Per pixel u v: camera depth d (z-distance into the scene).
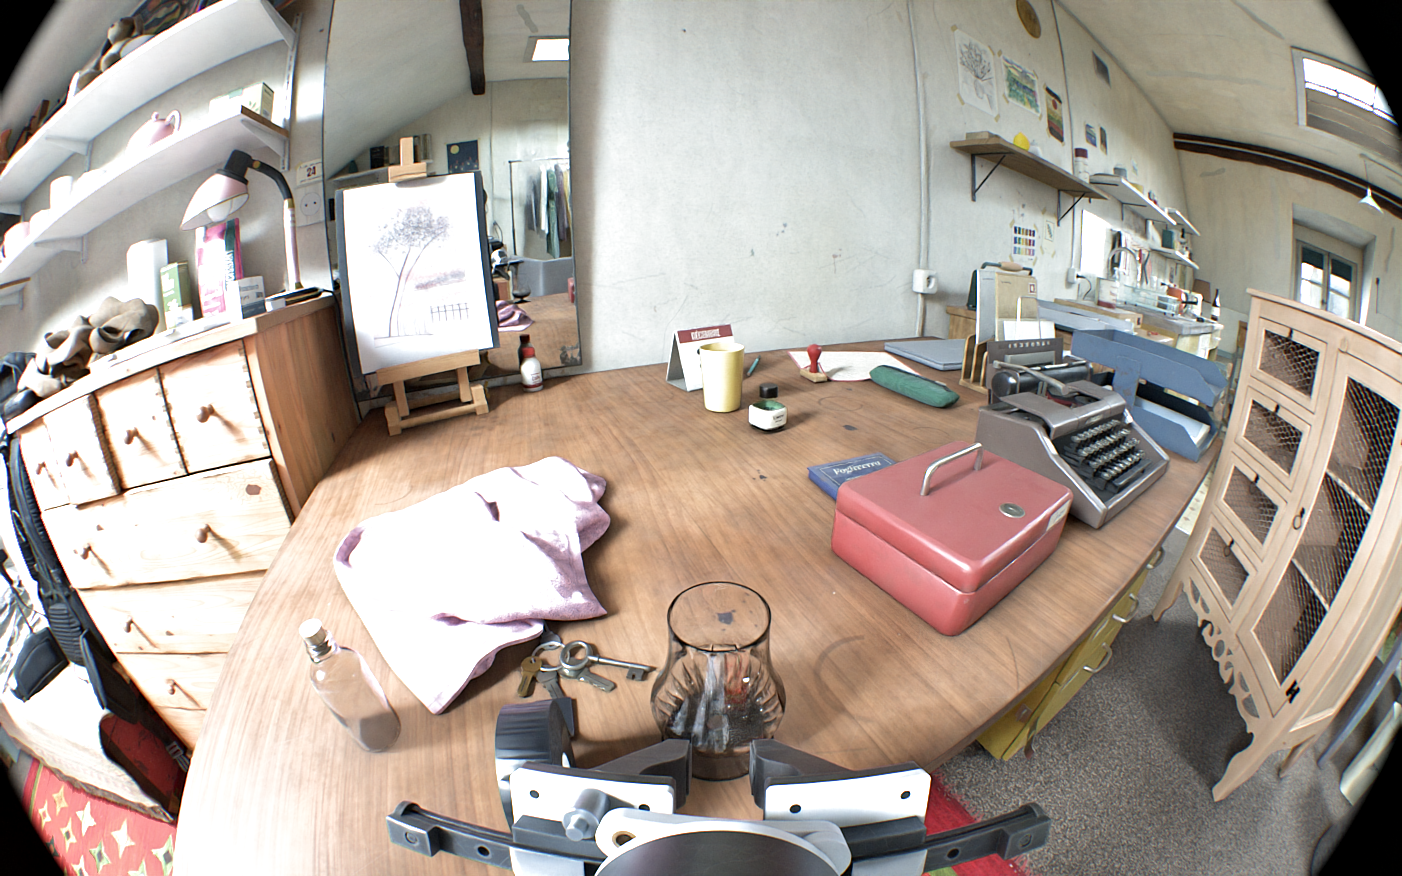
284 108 0.581
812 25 0.942
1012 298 0.829
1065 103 1.381
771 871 0.057
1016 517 0.334
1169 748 0.584
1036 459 0.477
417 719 0.251
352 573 0.375
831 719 0.262
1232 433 0.744
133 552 0.401
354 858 0.143
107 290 0.478
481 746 0.240
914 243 1.296
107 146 0.330
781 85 0.984
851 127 1.091
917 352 1.098
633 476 0.589
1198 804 0.387
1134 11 0.899
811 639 0.331
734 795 0.217
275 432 0.506
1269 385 0.572
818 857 0.067
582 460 0.635
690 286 1.093
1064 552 0.385
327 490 0.551
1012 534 0.314
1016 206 1.428
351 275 0.677
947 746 0.227
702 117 0.954
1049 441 0.466
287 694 0.241
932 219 1.293
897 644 0.316
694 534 0.470
